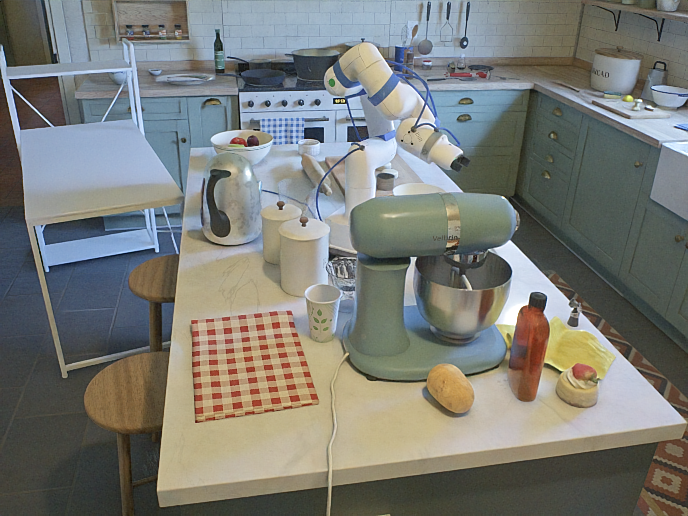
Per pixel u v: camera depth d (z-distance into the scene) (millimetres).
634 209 3111
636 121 3130
